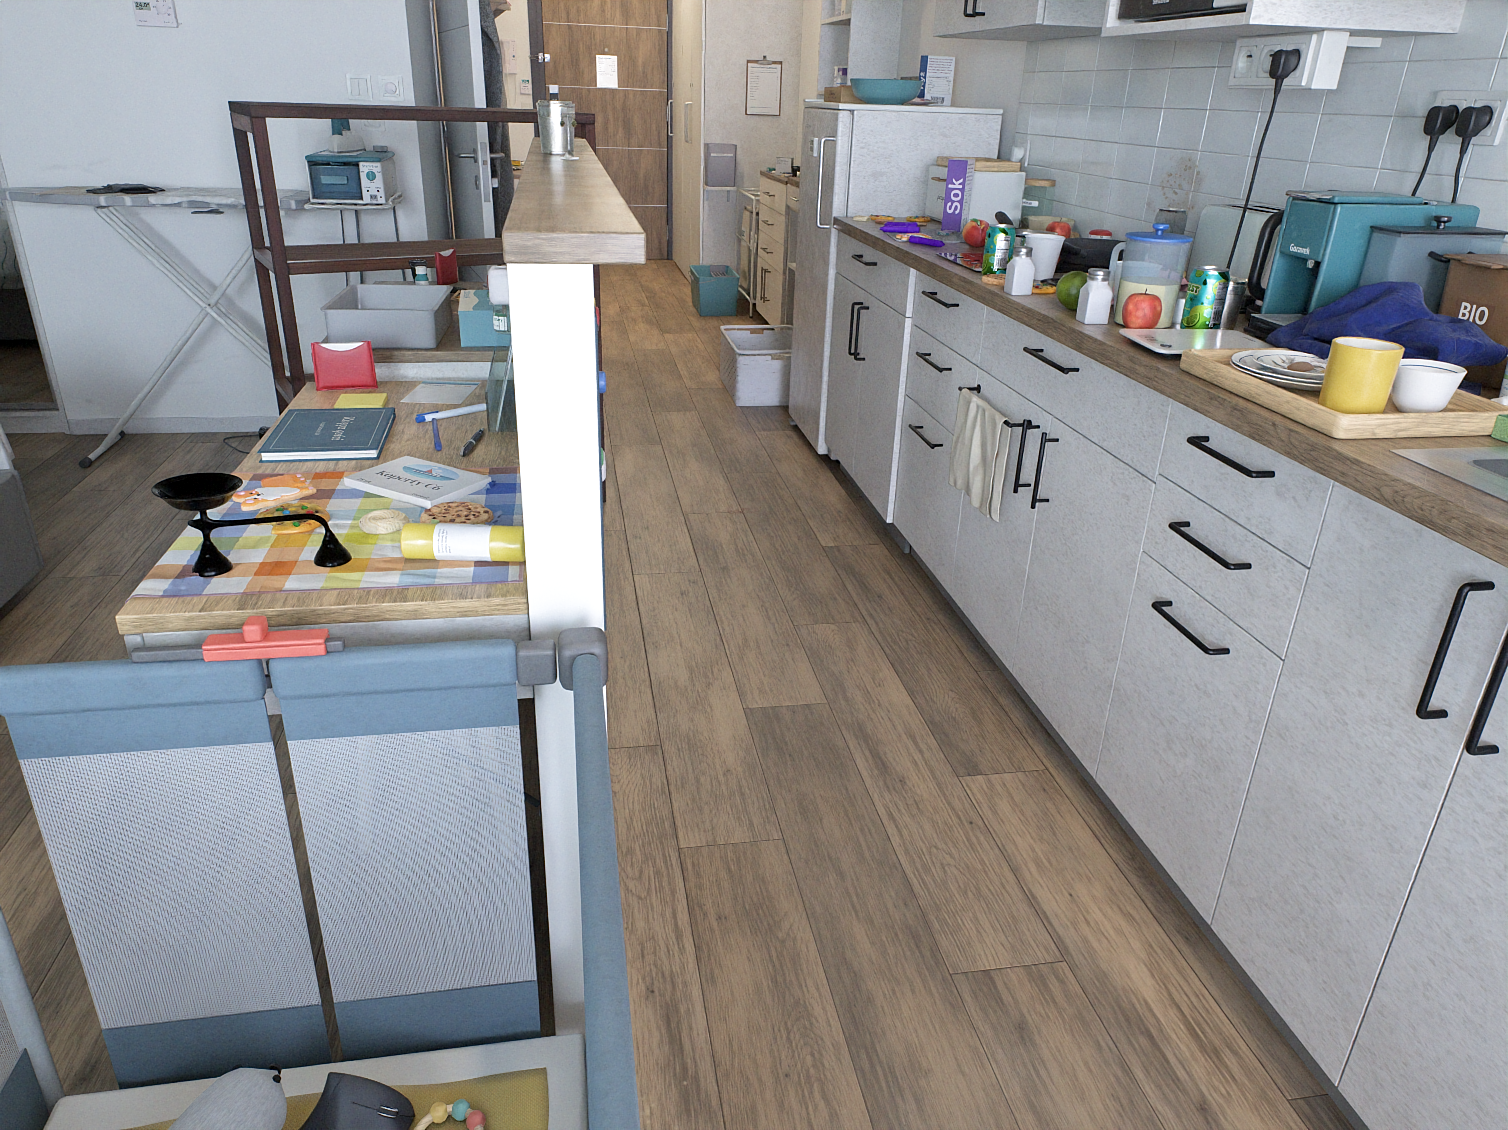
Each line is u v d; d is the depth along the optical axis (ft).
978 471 7.675
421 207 12.650
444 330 6.957
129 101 11.685
